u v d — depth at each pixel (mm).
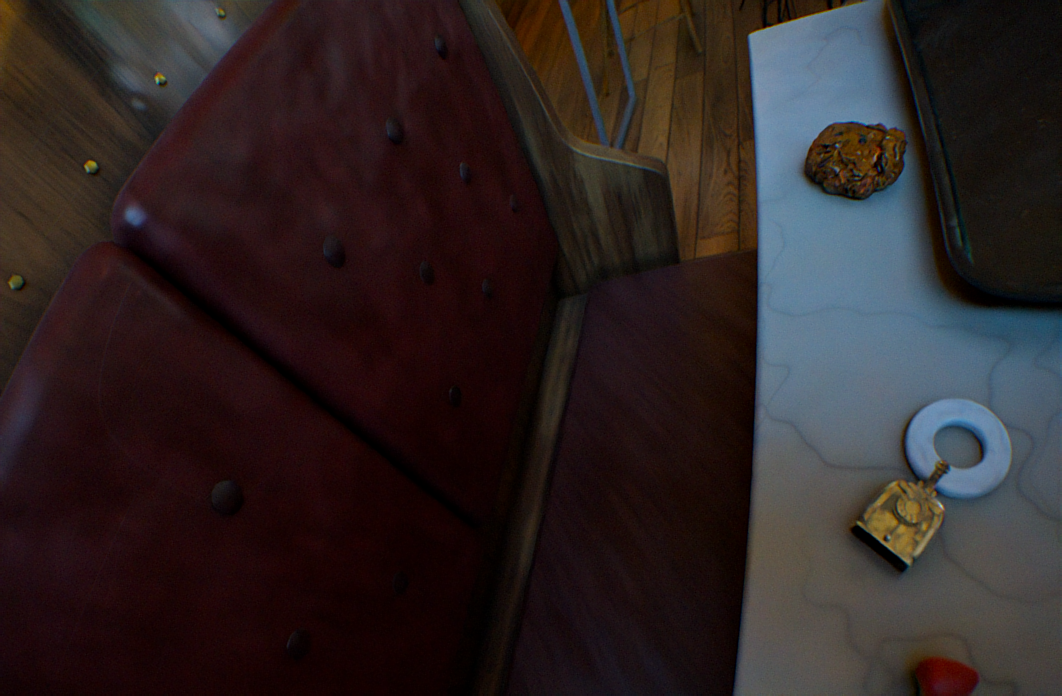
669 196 602
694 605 489
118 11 217
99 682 219
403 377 420
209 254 256
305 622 342
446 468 489
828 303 260
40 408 188
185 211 239
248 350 292
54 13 186
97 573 217
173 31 251
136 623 236
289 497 323
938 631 175
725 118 1356
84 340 203
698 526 518
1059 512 153
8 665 179
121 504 226
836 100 305
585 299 816
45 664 195
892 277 239
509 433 608
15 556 182
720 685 445
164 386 242
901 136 239
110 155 236
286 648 328
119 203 217
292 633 332
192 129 236
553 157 604
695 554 509
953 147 231
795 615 216
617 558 564
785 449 247
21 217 199
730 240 1174
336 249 335
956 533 182
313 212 318
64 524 202
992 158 212
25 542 186
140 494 235
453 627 523
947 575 180
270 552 312
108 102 227
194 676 267
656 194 603
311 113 305
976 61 235
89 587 214
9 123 181
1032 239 187
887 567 197
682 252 1259
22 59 178
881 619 192
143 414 233
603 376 683
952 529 184
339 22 312
